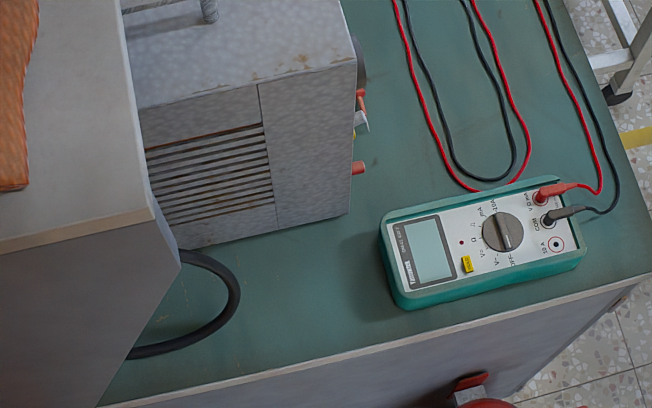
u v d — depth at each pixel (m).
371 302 0.851
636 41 1.655
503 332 0.938
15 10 0.452
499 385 1.353
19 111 0.431
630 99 1.881
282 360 0.830
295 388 0.940
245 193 0.769
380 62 0.951
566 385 1.648
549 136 0.917
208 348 0.835
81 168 0.425
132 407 0.842
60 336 0.573
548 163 0.906
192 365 0.828
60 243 0.431
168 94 0.598
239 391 0.884
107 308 0.542
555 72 0.947
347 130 0.704
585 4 1.974
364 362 0.897
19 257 0.435
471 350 0.990
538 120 0.924
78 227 0.419
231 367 0.828
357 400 1.125
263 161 0.719
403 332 0.840
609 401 1.635
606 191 0.894
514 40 0.962
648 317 1.697
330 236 0.877
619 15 1.722
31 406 0.745
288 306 0.850
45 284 0.478
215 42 0.613
